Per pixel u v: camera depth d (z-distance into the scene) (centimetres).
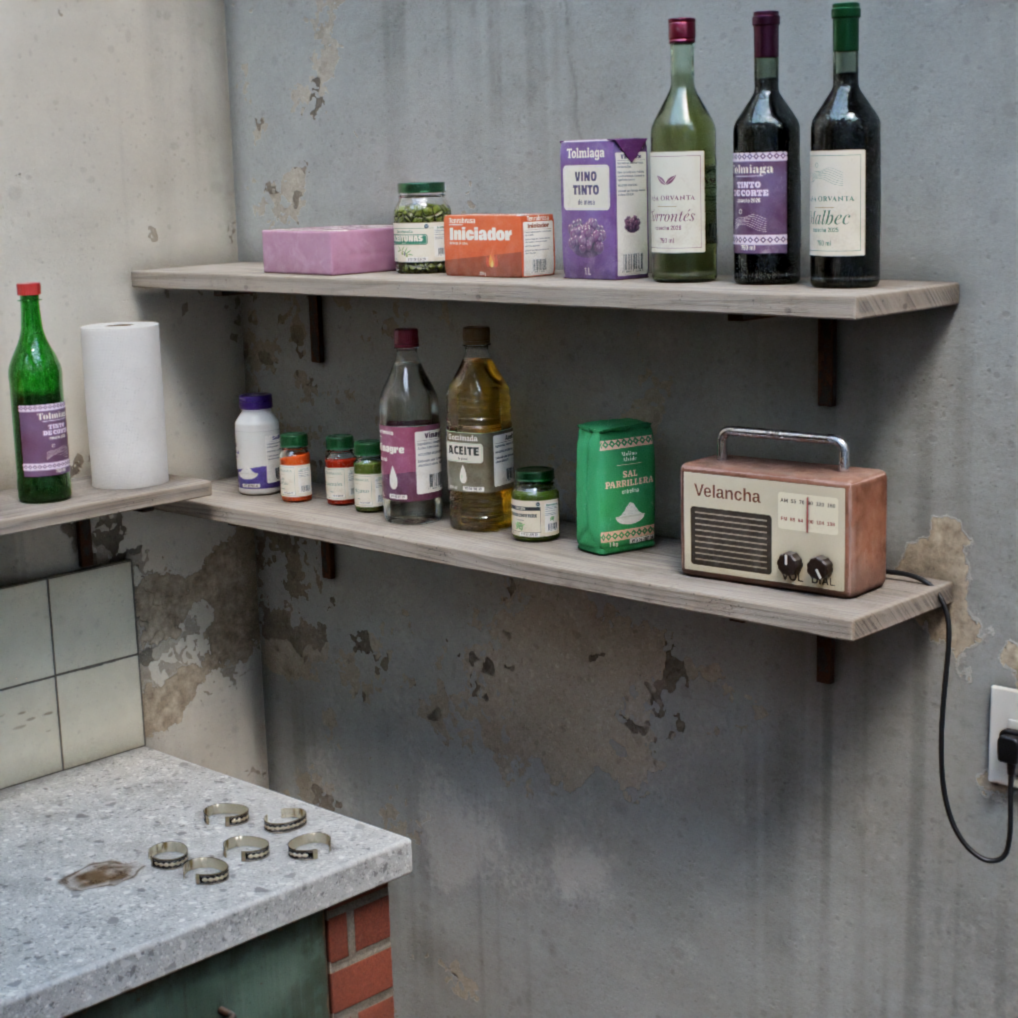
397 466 239.2
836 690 214.8
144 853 232.8
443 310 250.8
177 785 258.4
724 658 226.0
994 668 199.2
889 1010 216.9
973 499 197.6
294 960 226.6
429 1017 278.8
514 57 233.9
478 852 264.4
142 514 273.0
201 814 246.5
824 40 201.1
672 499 227.6
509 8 233.1
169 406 274.4
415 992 280.2
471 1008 271.4
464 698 261.0
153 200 267.9
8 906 216.8
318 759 287.5
